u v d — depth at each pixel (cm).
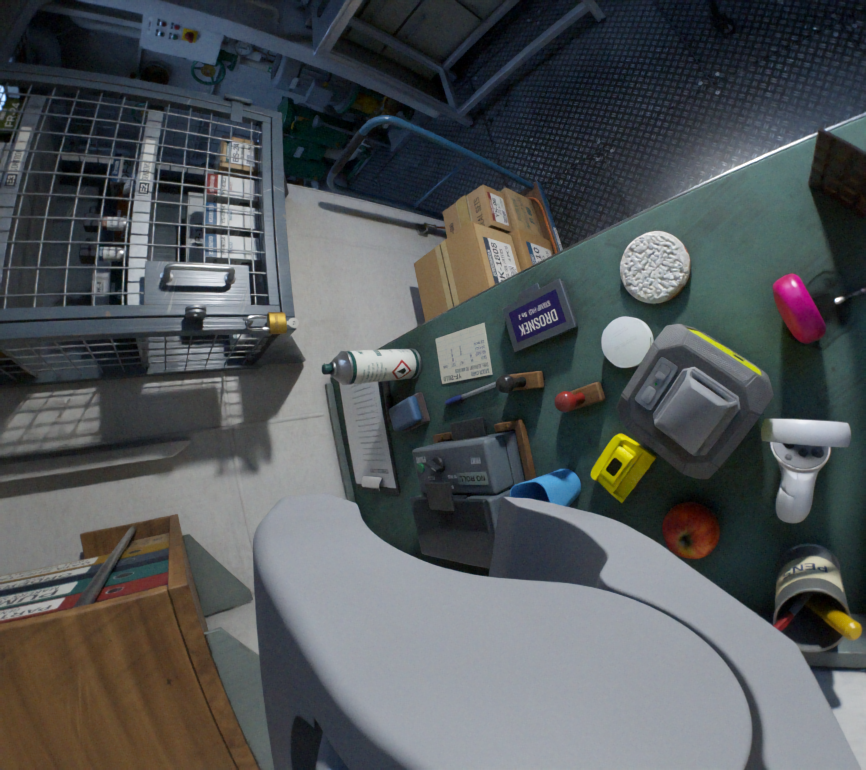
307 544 6.2
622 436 44.0
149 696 19.2
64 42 108.3
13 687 12.7
